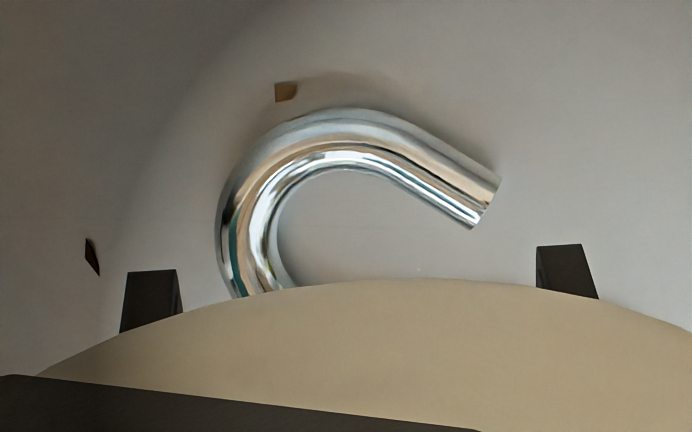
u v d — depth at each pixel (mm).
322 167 279
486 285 114
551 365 104
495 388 100
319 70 283
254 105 285
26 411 97
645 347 110
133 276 140
